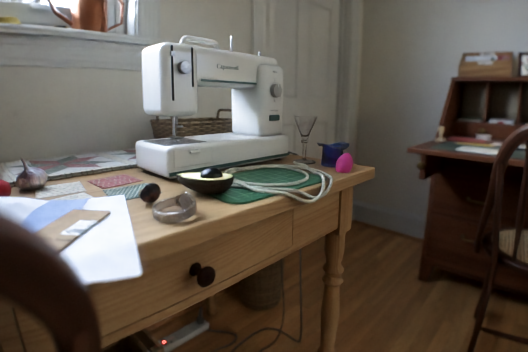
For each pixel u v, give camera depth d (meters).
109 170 0.741
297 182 0.628
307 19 1.902
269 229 0.608
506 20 1.604
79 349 0.211
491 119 1.558
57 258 0.168
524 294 1.123
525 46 1.557
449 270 1.499
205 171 0.552
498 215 0.898
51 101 0.917
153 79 0.660
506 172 1.287
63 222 0.412
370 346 1.157
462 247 1.448
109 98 1.048
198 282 0.454
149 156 0.692
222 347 1.152
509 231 1.128
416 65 2.004
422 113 2.015
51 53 0.888
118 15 1.102
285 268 1.754
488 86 1.551
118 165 0.763
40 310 0.168
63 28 0.871
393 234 2.210
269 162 0.876
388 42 2.116
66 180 0.651
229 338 1.208
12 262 0.137
